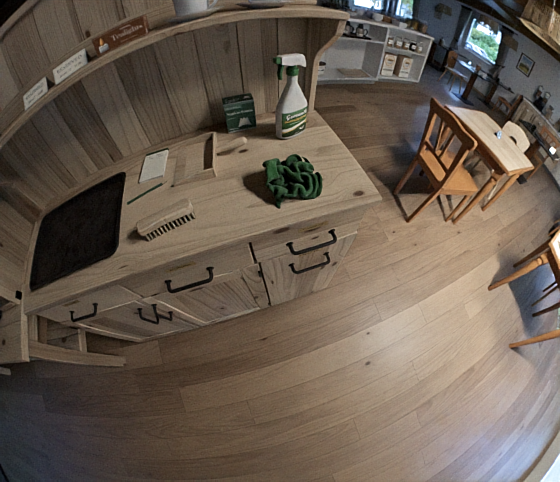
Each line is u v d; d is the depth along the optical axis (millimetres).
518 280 1353
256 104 689
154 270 493
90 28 230
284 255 698
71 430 811
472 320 1243
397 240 1526
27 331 449
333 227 638
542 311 1066
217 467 881
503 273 1390
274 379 1146
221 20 286
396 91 2658
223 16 280
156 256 488
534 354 1027
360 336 1247
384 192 1718
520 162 975
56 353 599
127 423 949
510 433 750
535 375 933
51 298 426
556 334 645
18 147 339
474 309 1277
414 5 3232
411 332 1242
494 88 2679
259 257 650
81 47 254
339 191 568
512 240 1538
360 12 1935
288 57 427
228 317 1175
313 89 645
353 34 2069
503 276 1378
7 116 222
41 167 468
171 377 1126
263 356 1204
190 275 603
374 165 1856
